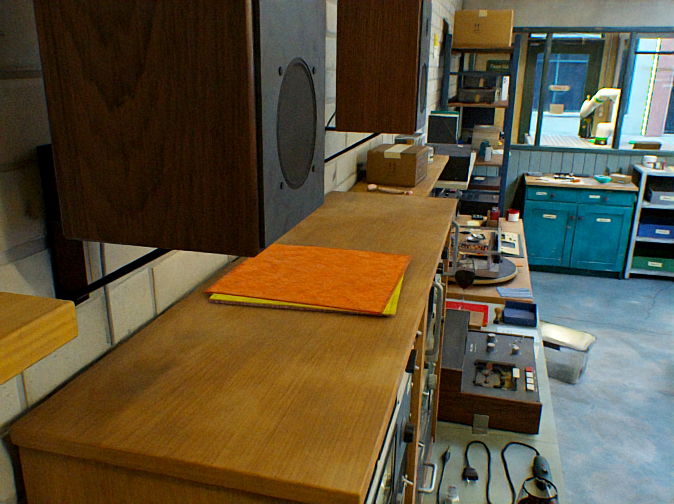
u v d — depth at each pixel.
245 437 0.503
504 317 2.346
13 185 0.512
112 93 0.422
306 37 0.481
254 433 0.509
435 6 3.440
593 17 5.244
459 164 2.594
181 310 0.759
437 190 4.128
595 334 4.266
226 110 0.404
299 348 0.662
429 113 3.653
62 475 0.522
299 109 0.484
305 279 0.847
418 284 0.860
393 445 0.818
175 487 0.492
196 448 0.488
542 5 5.318
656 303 4.842
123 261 0.679
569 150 5.610
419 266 0.936
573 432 3.118
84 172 0.448
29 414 0.532
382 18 1.158
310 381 0.594
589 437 3.078
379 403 0.557
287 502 0.466
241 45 0.388
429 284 0.864
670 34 8.545
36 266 0.546
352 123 1.234
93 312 0.633
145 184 0.437
